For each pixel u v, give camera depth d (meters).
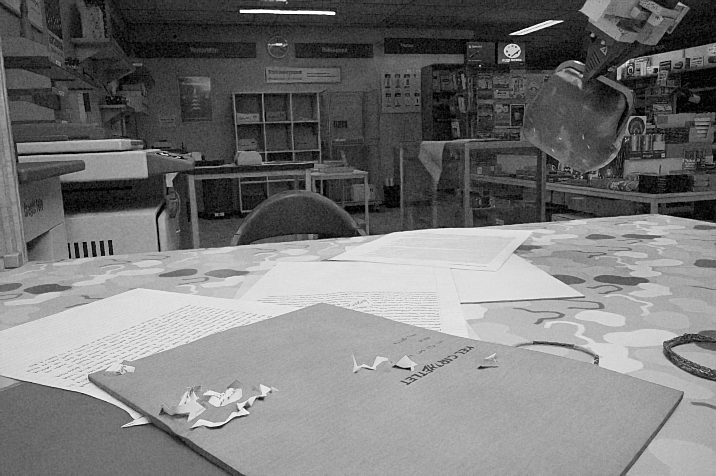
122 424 0.311
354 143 8.061
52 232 1.249
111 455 0.280
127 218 1.447
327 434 0.286
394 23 8.190
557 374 0.342
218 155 8.095
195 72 7.845
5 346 0.442
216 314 0.506
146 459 0.276
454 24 8.396
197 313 0.513
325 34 8.231
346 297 0.538
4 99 0.726
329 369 0.364
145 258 0.775
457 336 0.420
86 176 1.407
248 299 0.552
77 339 0.453
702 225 0.892
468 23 8.350
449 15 7.754
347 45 8.319
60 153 1.428
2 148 0.735
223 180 7.766
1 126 0.727
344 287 0.573
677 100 8.746
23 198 1.063
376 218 7.429
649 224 0.918
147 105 6.769
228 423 0.297
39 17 3.123
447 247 0.769
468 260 0.685
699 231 0.841
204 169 3.666
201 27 7.776
